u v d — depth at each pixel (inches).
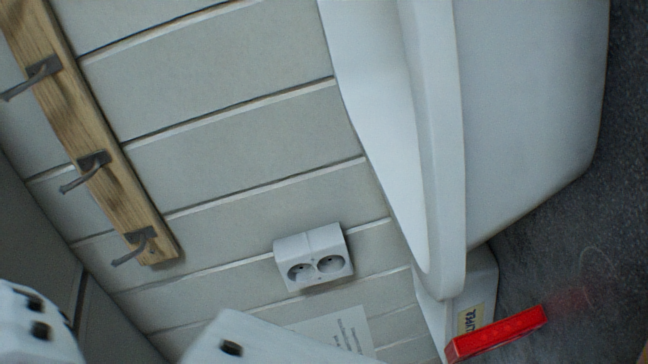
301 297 29.61
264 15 18.40
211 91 20.06
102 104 19.41
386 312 32.41
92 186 21.03
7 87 17.85
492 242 19.48
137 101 19.67
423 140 7.26
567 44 7.45
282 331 4.61
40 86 17.53
